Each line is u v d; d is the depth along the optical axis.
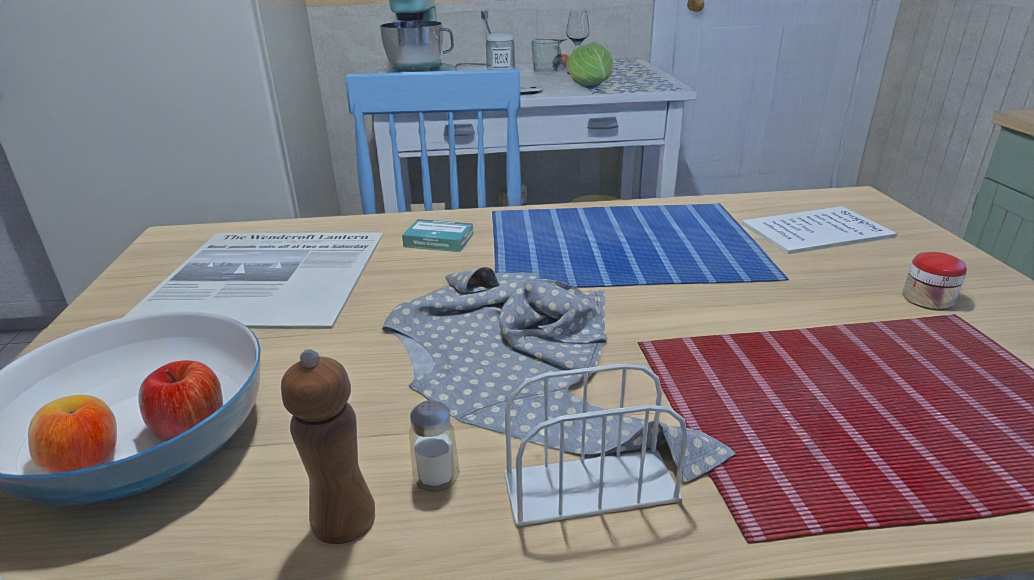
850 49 2.641
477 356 0.768
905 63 2.673
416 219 1.155
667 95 1.994
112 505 0.578
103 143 1.792
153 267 1.006
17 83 1.698
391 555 0.525
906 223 1.092
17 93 1.709
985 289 0.888
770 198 1.208
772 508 0.555
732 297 0.884
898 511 0.549
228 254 1.030
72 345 0.693
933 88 2.539
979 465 0.594
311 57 2.343
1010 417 0.651
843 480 0.581
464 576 0.506
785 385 0.705
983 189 1.779
